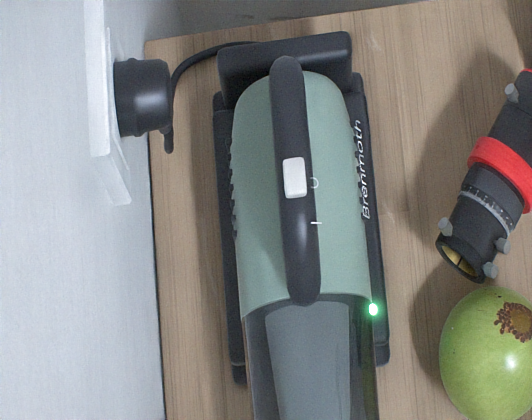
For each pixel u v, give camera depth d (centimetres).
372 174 93.4
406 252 94.8
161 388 93.9
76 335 61.5
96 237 70.2
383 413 92.3
